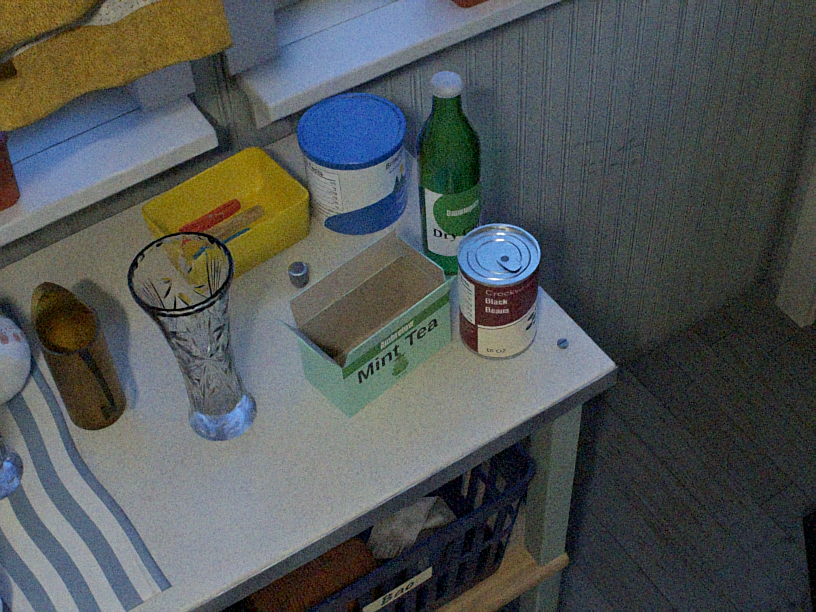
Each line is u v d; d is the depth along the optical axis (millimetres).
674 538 1958
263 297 1158
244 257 1157
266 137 1306
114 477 1023
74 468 1029
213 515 994
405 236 1205
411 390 1075
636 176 1795
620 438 2099
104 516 994
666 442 2089
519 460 1249
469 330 1079
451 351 1103
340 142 1144
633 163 1767
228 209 1223
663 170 1829
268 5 1166
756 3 1674
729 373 2185
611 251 1900
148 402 1077
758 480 2025
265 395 1078
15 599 942
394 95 1378
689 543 1950
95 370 963
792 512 1978
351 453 1032
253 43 1188
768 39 1756
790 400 2137
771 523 1966
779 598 1871
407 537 1404
